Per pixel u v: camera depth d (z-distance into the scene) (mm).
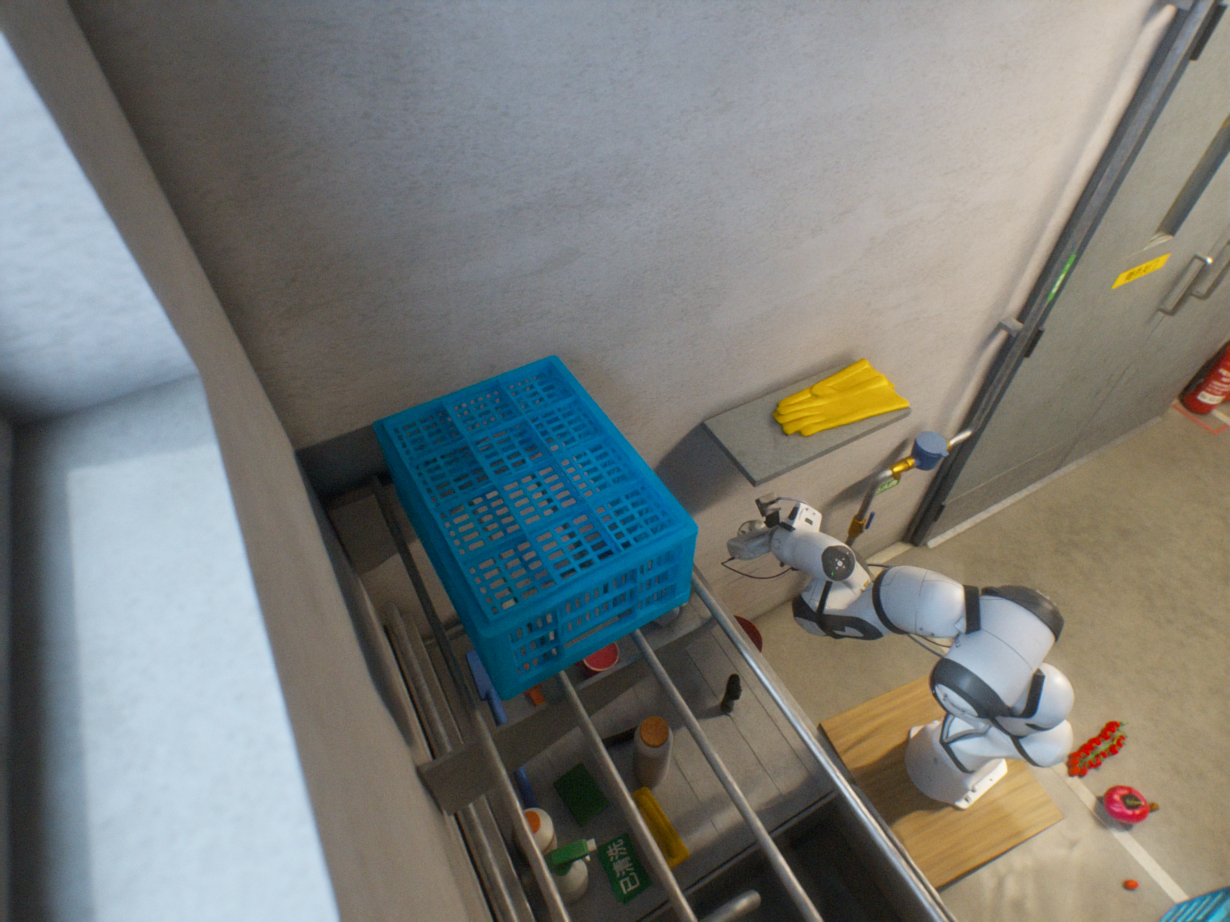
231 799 323
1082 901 2037
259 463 633
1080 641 2578
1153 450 3207
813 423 1563
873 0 1072
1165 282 2259
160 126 736
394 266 971
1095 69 1454
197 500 436
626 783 1426
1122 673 2498
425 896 550
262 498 565
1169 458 3176
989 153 1464
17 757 334
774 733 1496
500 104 896
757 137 1135
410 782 776
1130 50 1471
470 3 804
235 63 733
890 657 2529
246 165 800
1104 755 2275
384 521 1224
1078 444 2988
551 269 1106
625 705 1532
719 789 1421
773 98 1100
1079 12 1317
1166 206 1897
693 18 948
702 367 1462
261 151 798
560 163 992
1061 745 1253
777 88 1091
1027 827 1510
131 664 365
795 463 1504
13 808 320
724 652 1616
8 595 387
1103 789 2241
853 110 1199
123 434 472
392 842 503
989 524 2922
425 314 1046
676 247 1206
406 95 834
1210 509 2987
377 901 380
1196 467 3142
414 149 880
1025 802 1543
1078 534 2894
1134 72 1529
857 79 1159
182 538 417
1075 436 2888
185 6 683
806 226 1334
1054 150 1574
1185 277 2318
